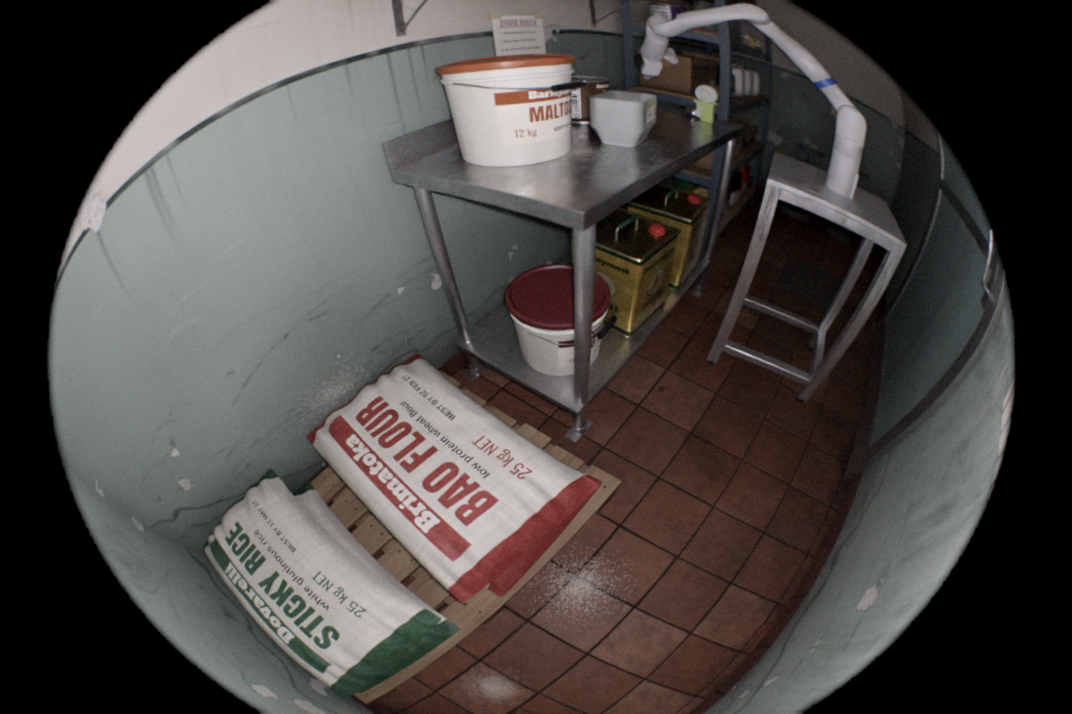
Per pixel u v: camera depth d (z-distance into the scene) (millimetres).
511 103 586
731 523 1029
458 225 1091
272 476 892
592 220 603
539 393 1183
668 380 1400
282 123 522
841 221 723
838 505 984
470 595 701
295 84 473
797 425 1217
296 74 454
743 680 564
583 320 835
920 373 770
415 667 696
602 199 597
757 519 1021
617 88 1165
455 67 521
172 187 406
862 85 1028
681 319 1590
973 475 277
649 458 1211
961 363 485
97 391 397
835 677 219
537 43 816
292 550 691
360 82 583
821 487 1045
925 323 828
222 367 712
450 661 800
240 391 781
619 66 1133
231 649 416
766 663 564
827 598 605
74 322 286
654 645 799
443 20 573
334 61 493
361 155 722
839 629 419
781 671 458
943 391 559
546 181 654
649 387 1387
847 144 615
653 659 765
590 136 837
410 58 616
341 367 1029
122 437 487
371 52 536
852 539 727
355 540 902
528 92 570
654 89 1161
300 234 726
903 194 1340
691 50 1400
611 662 777
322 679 476
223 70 300
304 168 635
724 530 1018
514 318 1065
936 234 772
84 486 303
